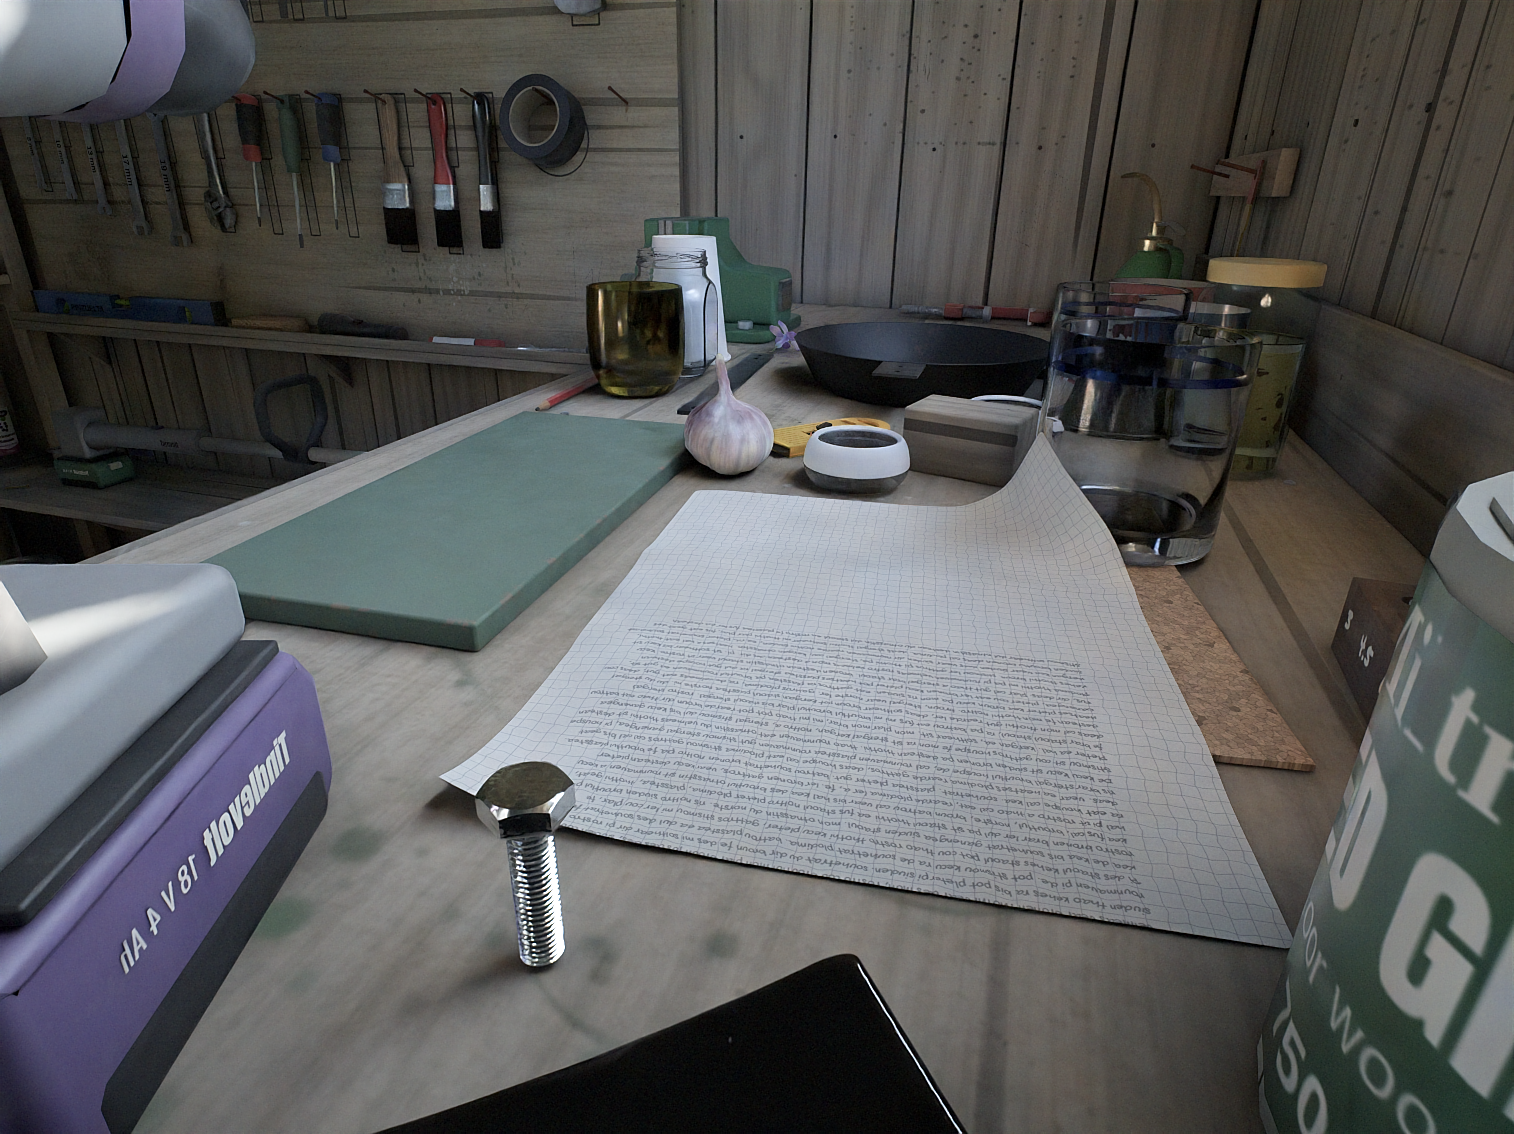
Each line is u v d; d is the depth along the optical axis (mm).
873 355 844
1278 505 488
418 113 1370
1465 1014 113
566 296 1414
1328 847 152
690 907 209
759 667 306
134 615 178
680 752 262
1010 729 273
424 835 230
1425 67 539
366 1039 175
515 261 1417
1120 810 242
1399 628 285
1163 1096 167
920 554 404
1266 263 486
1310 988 146
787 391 740
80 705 155
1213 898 213
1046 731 272
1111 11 1080
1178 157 1116
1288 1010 155
